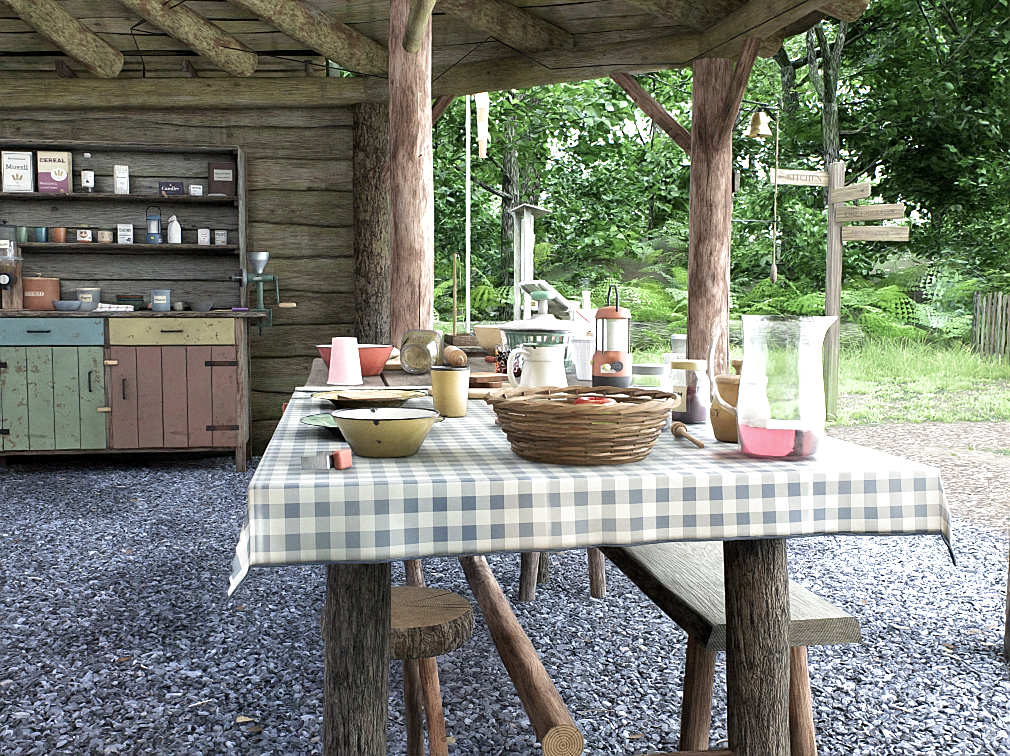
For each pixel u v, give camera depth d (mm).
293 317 5932
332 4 5408
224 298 5831
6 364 5251
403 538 1171
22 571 3525
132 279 5744
